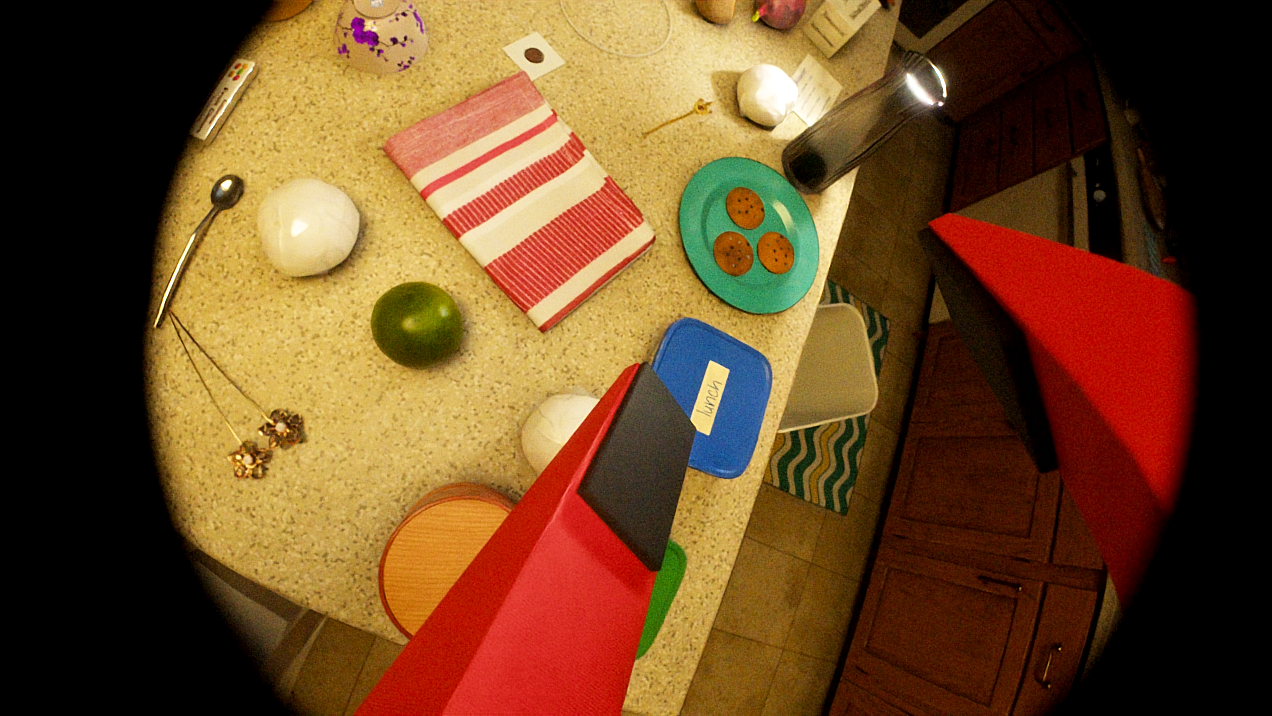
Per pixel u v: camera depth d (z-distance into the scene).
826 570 1.618
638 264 0.500
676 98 0.558
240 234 0.351
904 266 2.053
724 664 1.407
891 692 1.278
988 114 2.146
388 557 0.287
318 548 0.342
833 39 0.663
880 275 1.976
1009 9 1.664
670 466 0.078
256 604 0.773
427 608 0.291
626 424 0.072
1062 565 1.053
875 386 1.180
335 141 0.394
